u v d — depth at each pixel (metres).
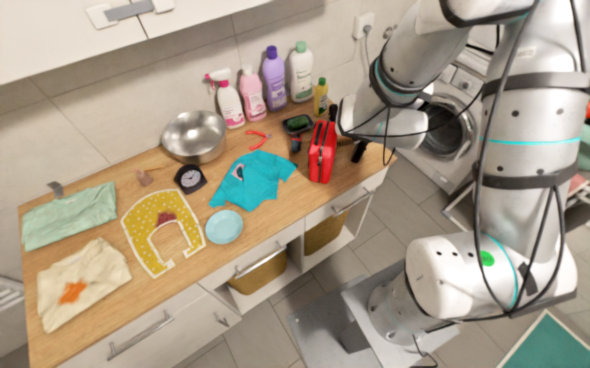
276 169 0.994
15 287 1.087
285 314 1.556
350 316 1.530
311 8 1.055
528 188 0.336
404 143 0.671
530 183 0.333
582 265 1.312
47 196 0.965
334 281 1.653
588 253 1.264
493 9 0.294
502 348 1.439
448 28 0.336
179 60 0.915
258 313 1.562
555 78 0.292
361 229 1.842
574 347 1.431
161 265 0.811
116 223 0.898
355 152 0.976
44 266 0.822
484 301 0.368
